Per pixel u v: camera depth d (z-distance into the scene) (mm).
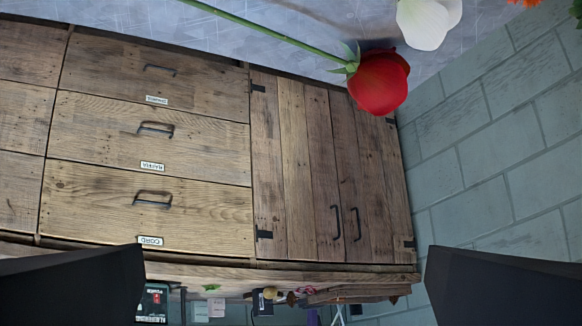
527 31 1585
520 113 1590
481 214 1689
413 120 2098
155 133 1520
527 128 1556
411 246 1910
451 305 93
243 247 1532
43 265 65
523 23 1604
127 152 1443
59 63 1418
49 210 1241
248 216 1586
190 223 1469
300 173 1763
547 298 61
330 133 1916
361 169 1931
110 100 1475
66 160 1335
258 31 397
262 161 1697
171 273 1373
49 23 1503
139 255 104
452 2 319
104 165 1391
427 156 1990
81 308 74
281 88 1872
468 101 1824
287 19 386
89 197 1324
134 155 1453
